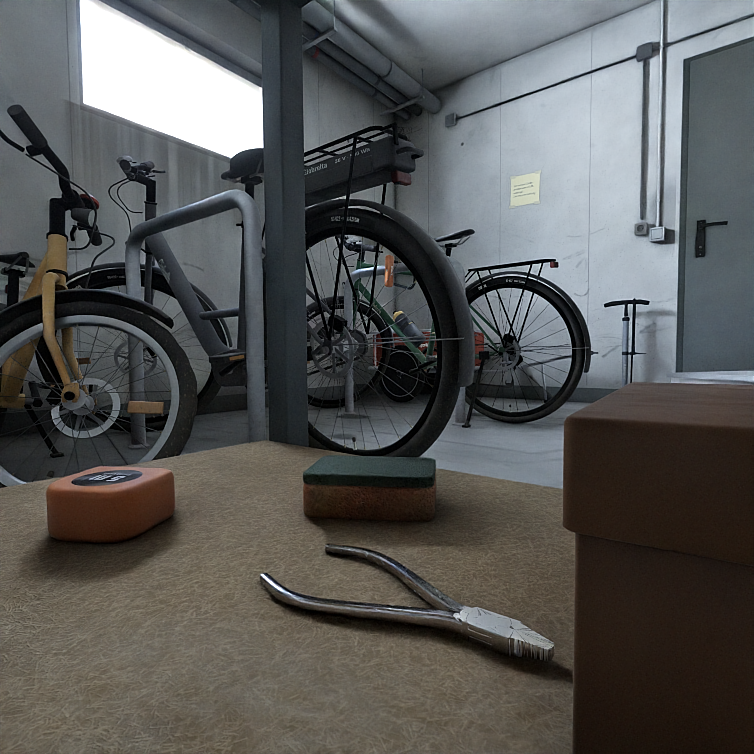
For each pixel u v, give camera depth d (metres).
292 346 0.638
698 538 0.107
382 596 0.228
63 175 1.110
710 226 2.713
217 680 0.170
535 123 3.326
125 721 0.151
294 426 0.644
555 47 3.220
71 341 1.120
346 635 0.197
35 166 2.048
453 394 1.106
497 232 3.534
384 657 0.182
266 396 3.059
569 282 3.233
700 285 2.755
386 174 1.109
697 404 0.147
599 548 0.121
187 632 0.200
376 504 0.331
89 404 1.053
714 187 2.694
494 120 3.510
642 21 2.900
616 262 3.049
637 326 2.991
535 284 2.089
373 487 0.332
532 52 3.317
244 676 0.172
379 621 0.207
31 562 0.269
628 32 2.949
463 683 0.168
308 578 0.247
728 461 0.103
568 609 0.215
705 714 0.110
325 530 0.315
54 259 1.107
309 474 0.338
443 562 0.265
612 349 3.086
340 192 1.237
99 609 0.218
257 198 2.965
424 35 3.150
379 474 0.334
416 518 0.327
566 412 2.675
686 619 0.111
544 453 1.584
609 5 2.890
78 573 0.255
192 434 2.020
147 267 1.802
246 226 1.268
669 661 0.114
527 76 3.346
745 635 0.105
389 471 0.342
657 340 2.927
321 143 3.387
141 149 2.399
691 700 0.112
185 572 0.255
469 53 3.342
